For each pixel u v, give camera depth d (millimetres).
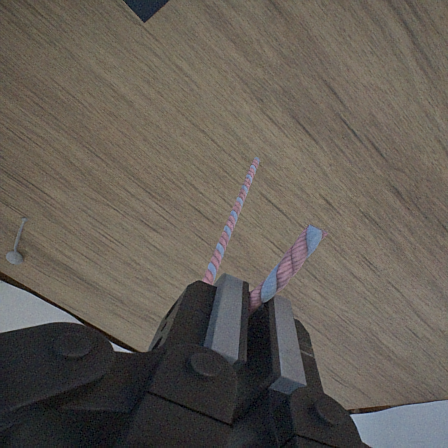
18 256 607
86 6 329
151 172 443
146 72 360
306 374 76
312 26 308
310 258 493
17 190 505
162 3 315
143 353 62
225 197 448
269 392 66
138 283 602
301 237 83
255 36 321
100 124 410
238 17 313
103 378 54
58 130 425
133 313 668
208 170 426
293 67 333
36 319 666
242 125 380
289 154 393
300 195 427
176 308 82
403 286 498
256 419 64
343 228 449
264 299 89
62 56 364
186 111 381
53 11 337
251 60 335
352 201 420
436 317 529
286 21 309
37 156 457
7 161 472
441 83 320
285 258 84
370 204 418
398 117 346
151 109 386
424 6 285
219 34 325
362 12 295
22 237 574
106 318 698
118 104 389
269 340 76
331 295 537
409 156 371
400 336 574
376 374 662
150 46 343
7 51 371
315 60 326
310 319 586
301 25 309
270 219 459
